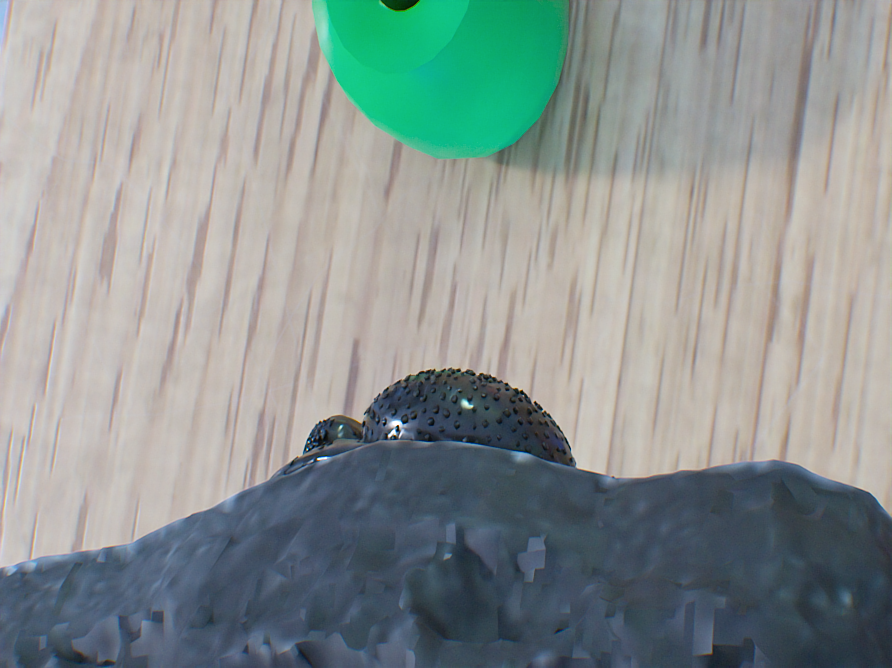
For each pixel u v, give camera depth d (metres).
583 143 0.233
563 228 0.233
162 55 0.256
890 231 0.219
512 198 0.236
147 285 0.253
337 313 0.243
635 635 0.106
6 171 0.262
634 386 0.228
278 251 0.246
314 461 0.135
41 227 0.259
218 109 0.252
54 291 0.258
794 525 0.109
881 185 0.220
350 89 0.219
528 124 0.231
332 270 0.243
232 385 0.247
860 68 0.222
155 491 0.249
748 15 0.228
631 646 0.106
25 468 0.256
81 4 0.261
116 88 0.258
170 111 0.254
